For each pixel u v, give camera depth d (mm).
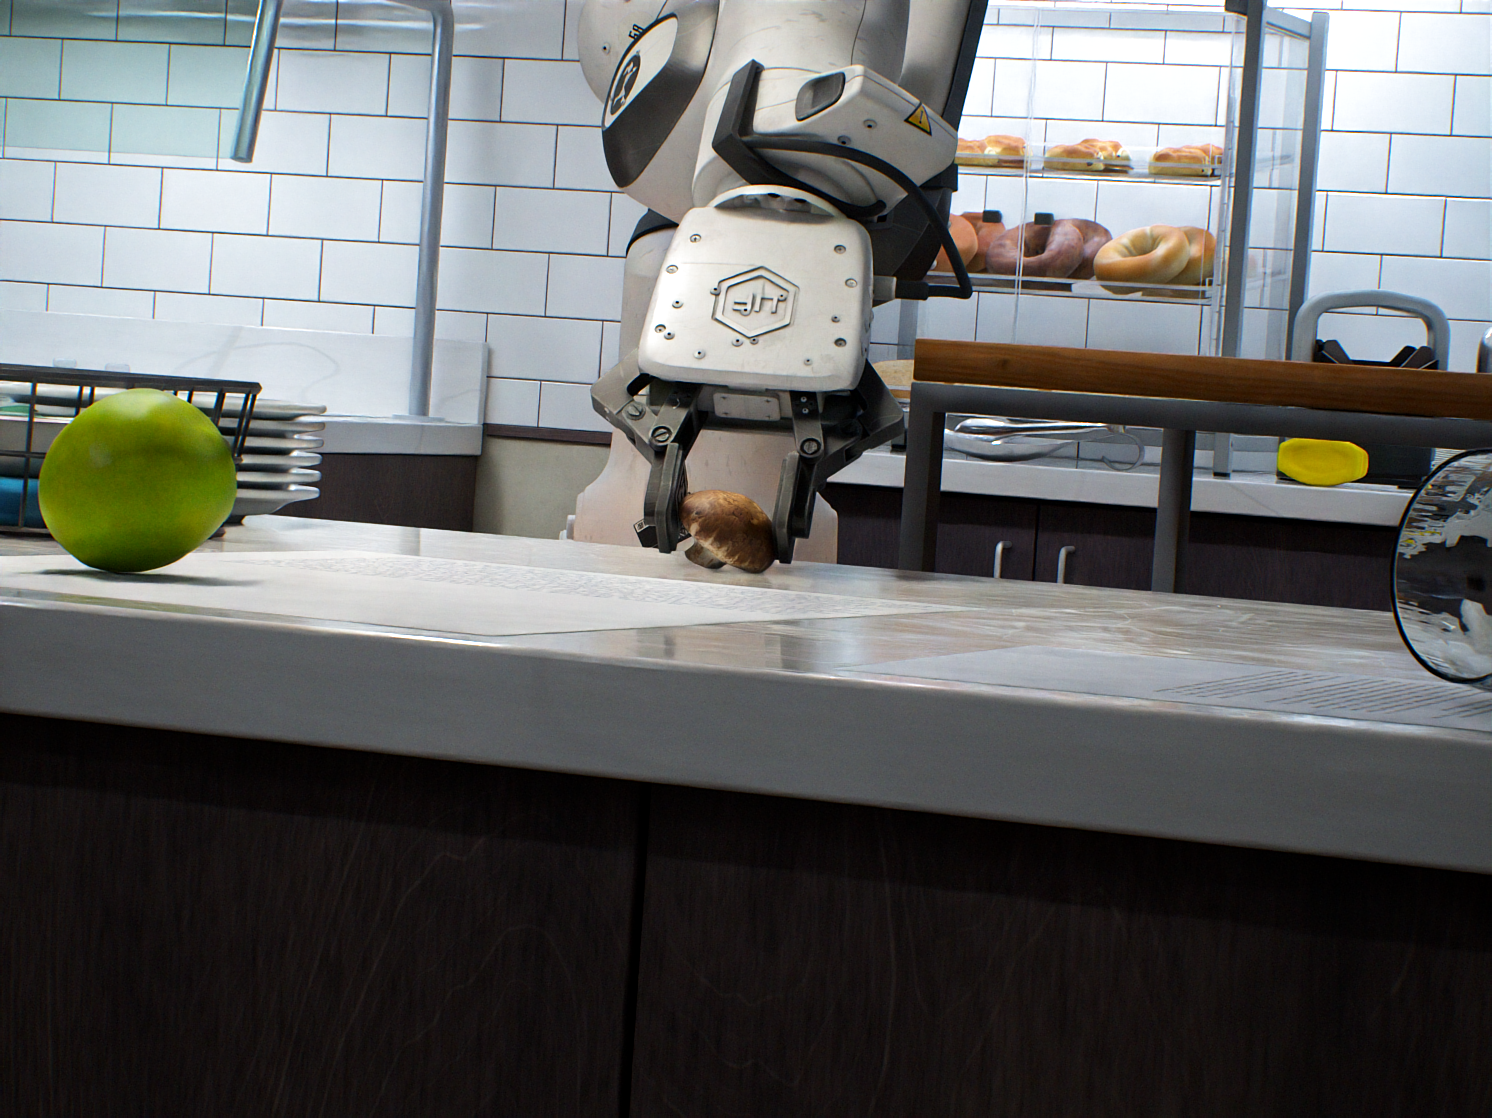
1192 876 1327
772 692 1334
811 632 1546
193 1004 1458
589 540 2451
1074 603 1888
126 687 1420
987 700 1308
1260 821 1277
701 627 1531
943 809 1314
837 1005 1371
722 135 2025
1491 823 1252
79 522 1584
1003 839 1349
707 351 1982
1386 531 5016
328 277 5429
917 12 2209
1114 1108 1337
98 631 1423
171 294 5513
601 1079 1402
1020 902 1348
